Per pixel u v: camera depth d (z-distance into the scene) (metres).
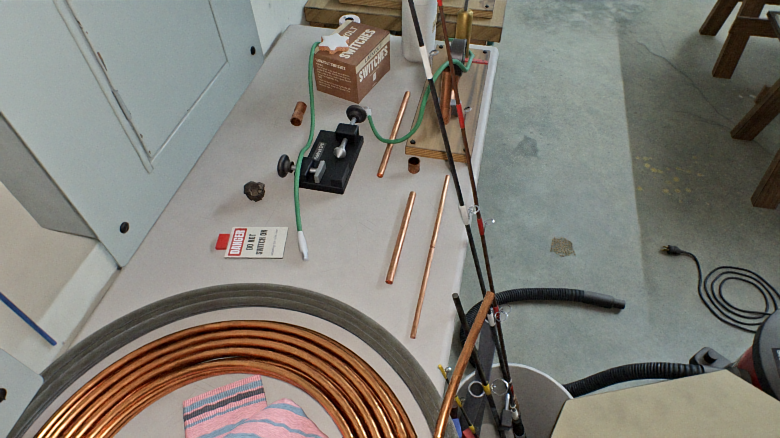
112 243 0.490
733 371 1.150
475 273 1.719
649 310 1.620
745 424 0.823
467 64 0.795
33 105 0.380
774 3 2.459
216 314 0.587
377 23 1.090
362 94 0.838
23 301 0.515
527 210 1.897
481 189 1.969
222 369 0.522
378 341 0.532
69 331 0.584
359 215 0.682
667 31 2.694
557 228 1.840
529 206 1.910
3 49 0.350
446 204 0.693
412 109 0.827
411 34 0.867
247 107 0.835
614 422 0.828
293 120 0.805
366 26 0.852
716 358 1.368
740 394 0.855
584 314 1.614
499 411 1.319
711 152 2.089
